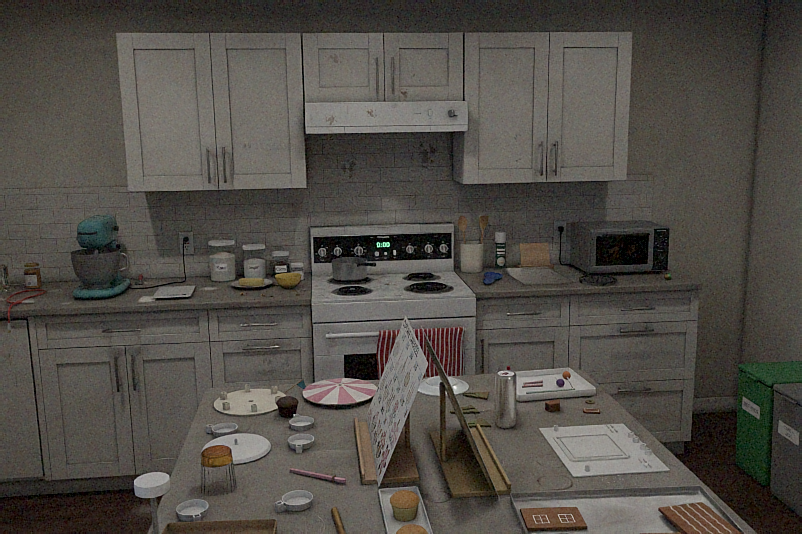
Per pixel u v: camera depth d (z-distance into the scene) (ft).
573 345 12.408
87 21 12.511
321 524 5.214
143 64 11.733
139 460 11.968
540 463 6.077
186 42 11.717
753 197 14.287
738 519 5.214
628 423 6.838
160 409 11.879
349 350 11.761
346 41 11.972
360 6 12.933
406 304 11.751
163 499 5.591
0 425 11.626
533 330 12.285
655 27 13.548
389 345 11.577
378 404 6.642
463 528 5.138
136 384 11.682
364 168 13.427
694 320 12.582
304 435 6.564
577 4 13.324
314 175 13.355
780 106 13.378
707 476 12.420
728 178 14.220
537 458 6.166
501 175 12.640
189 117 11.951
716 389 15.002
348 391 7.462
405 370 6.109
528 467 6.011
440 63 12.218
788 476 11.368
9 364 11.470
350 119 11.815
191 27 12.702
